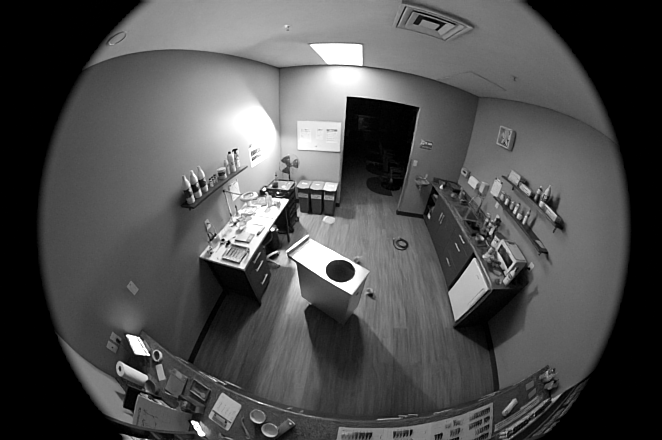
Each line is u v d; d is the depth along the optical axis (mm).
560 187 801
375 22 741
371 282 2528
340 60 2007
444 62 1221
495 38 341
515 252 1378
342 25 856
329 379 1477
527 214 1285
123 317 612
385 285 2488
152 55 403
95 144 313
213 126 1514
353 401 1279
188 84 952
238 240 1889
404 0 374
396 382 1424
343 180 5256
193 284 1553
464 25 385
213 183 1627
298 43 1283
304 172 3684
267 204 2524
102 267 495
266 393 1273
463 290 1926
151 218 994
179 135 1108
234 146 1990
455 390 1206
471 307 1676
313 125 3058
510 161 1641
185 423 356
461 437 370
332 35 1085
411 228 3586
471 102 2209
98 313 366
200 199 1406
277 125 3040
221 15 417
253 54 1441
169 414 307
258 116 2338
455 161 2994
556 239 875
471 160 2687
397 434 518
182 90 922
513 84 821
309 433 552
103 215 513
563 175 731
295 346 1756
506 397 475
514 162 1559
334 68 2364
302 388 1375
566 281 642
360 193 4655
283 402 1222
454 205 2635
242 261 1678
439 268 2741
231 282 1995
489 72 912
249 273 1823
